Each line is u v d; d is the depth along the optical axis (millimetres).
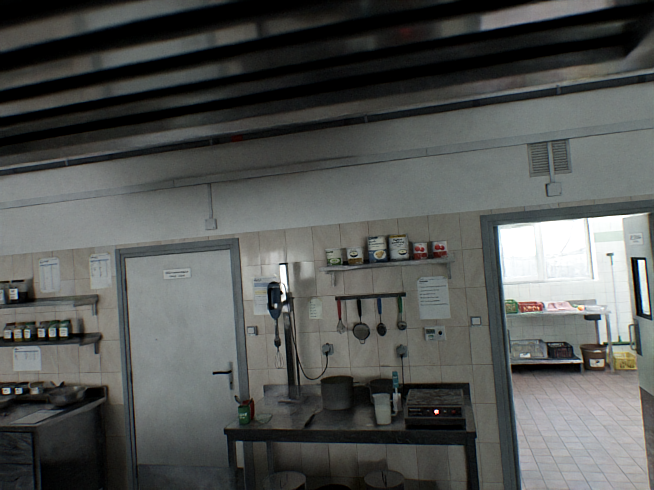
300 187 3650
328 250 3393
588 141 3169
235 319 3749
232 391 3751
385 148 3497
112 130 906
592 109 3167
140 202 3988
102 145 939
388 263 3221
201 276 3837
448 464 3340
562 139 3197
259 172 3691
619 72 749
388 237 3321
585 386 6149
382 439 2760
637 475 3751
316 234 3607
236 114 845
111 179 4062
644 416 3487
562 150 3200
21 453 3340
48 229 4208
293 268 3646
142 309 3962
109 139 908
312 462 3578
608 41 759
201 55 914
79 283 4113
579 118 3185
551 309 7170
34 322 4057
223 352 3777
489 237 3300
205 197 3843
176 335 3881
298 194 3653
